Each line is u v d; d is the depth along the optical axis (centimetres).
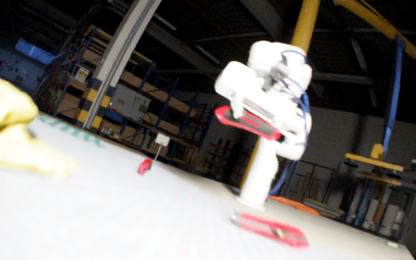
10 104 25.1
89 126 399.9
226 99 1451.4
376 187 753.1
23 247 11.2
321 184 912.0
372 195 753.6
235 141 1295.7
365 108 879.1
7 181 18.1
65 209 20.3
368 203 452.3
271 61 57.6
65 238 15.3
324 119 999.1
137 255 18.4
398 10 441.4
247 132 1263.6
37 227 14.4
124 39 423.1
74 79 629.8
